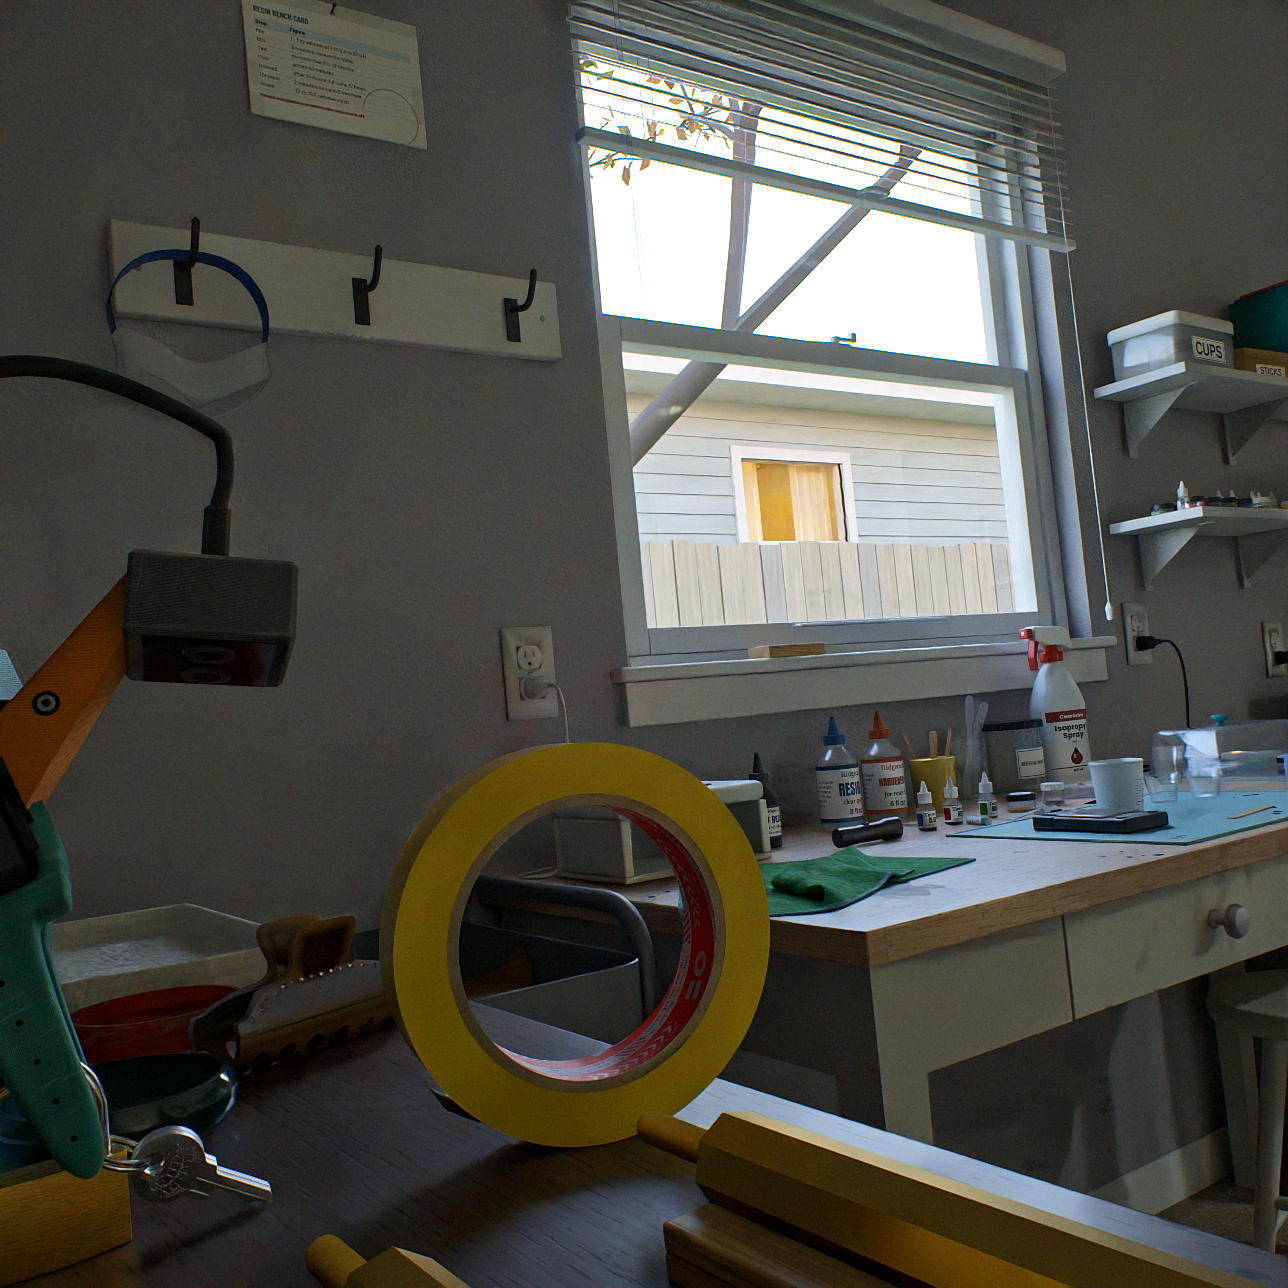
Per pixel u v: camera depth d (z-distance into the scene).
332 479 1.397
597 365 1.622
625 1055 0.356
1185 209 2.486
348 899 1.359
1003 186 2.244
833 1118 0.343
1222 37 2.639
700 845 0.357
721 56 1.905
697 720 1.642
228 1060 0.449
